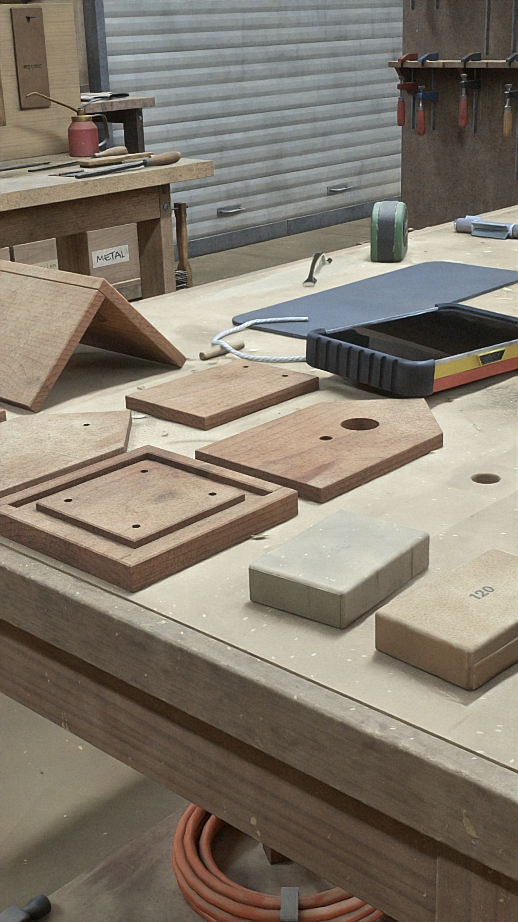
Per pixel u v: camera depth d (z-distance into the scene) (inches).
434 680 24.56
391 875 28.12
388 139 283.40
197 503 31.86
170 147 233.56
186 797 33.05
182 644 26.35
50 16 116.88
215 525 30.46
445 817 22.15
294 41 253.98
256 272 63.36
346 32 265.28
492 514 32.41
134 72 223.89
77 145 117.11
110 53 219.28
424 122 166.93
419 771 22.28
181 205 115.21
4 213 99.18
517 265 62.78
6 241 99.91
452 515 32.44
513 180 165.27
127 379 45.51
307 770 24.50
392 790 22.93
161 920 56.64
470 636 24.15
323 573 27.14
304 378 43.16
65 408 42.40
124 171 105.70
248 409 40.95
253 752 30.42
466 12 163.02
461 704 23.69
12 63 114.88
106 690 34.31
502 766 21.84
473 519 32.14
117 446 37.01
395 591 28.34
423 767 22.18
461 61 159.80
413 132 174.19
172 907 57.44
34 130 118.35
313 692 24.31
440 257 65.42
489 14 159.12
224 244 249.22
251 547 30.92
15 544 31.58
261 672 25.11
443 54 167.24
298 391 42.72
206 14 234.48
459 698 23.90
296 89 256.95
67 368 47.20
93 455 36.32
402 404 39.99
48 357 42.31
